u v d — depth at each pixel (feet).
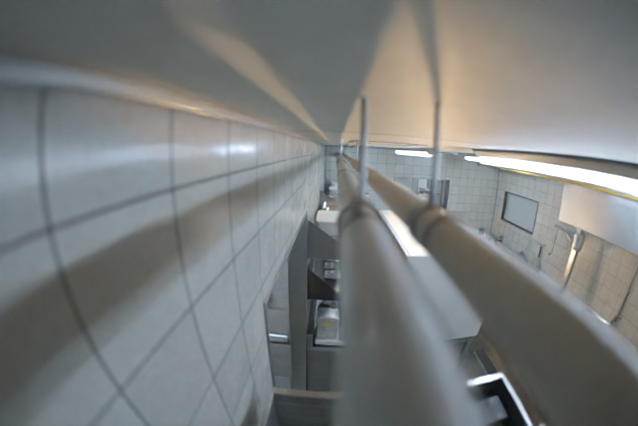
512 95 0.493
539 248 8.195
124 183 0.536
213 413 0.879
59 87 0.269
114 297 0.472
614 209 2.929
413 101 0.803
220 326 1.126
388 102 0.870
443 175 12.374
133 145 0.559
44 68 0.210
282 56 0.442
